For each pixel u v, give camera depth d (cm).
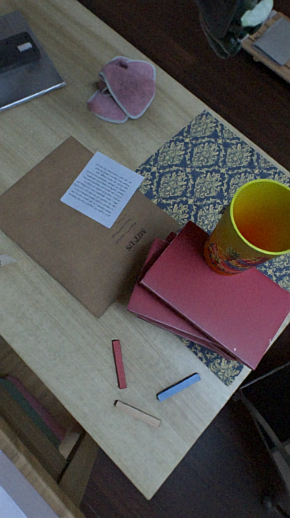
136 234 52.2
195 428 44.9
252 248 28.3
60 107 59.3
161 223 53.1
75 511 38.8
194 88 153.8
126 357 47.0
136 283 41.8
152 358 47.2
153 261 43.0
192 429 44.8
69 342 47.1
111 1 167.2
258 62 161.6
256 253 28.9
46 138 57.1
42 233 51.3
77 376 45.8
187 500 103.5
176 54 159.4
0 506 33.3
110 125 58.9
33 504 35.7
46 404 87.4
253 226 38.0
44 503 37.4
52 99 59.7
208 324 37.7
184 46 161.4
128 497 102.6
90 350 47.0
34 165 55.3
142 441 43.9
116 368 46.5
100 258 50.6
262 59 152.3
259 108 152.9
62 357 46.4
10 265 49.9
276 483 106.7
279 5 175.0
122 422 44.4
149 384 46.1
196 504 103.3
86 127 58.4
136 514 101.4
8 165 55.0
